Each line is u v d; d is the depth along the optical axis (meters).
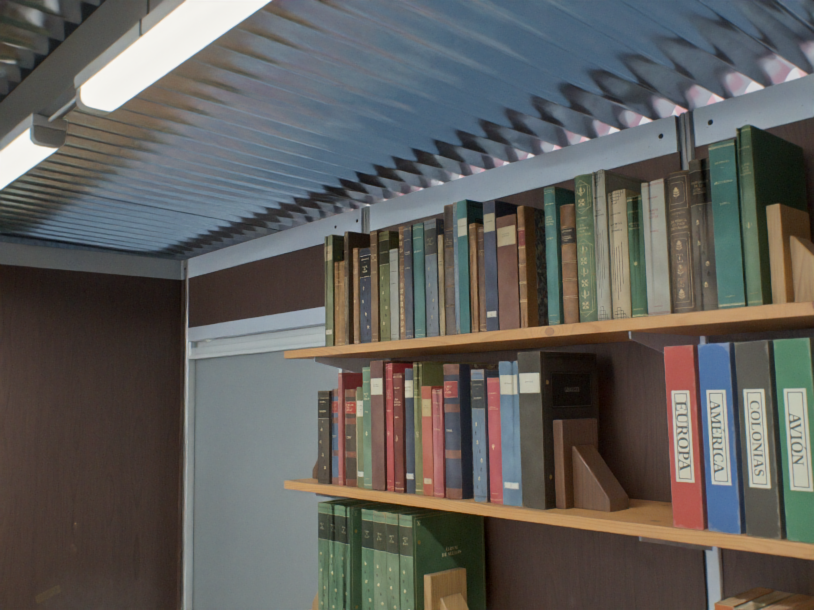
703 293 1.259
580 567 1.675
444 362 1.764
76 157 1.897
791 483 1.117
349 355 1.972
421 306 1.749
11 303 2.714
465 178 1.998
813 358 1.115
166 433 3.036
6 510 2.642
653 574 1.550
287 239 2.586
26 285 2.752
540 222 1.585
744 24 1.225
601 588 1.634
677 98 1.522
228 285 2.859
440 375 1.752
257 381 2.669
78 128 1.741
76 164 1.966
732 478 1.180
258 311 2.696
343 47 1.361
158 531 2.978
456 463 1.617
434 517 1.747
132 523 2.916
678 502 1.241
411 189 2.183
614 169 1.674
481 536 1.837
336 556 1.887
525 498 1.476
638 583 1.573
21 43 1.317
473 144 1.801
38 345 2.759
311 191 2.234
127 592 2.880
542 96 1.504
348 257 1.964
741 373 1.180
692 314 1.233
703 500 1.217
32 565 2.679
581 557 1.675
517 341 1.551
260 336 2.752
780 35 1.286
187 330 3.079
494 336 1.534
